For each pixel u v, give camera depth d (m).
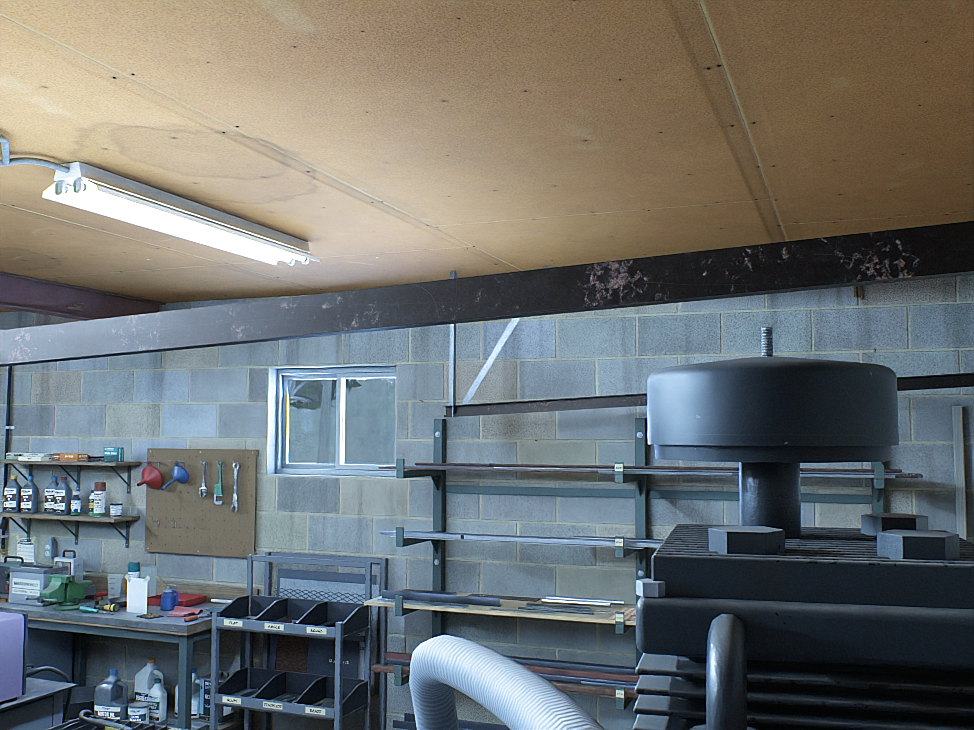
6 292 4.667
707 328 4.537
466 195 3.101
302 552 5.234
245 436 5.420
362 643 5.022
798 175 2.840
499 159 2.693
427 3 1.714
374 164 2.747
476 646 0.474
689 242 3.843
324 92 2.166
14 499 5.807
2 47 1.907
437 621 4.863
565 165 2.750
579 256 4.157
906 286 4.236
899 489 4.190
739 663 0.454
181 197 3.136
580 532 4.685
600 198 3.133
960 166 2.730
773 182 2.927
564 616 4.199
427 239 3.806
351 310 1.279
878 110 2.265
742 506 0.614
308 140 2.522
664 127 2.404
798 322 4.391
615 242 3.850
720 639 0.463
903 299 4.237
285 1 1.707
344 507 5.160
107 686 5.028
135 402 5.720
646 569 4.516
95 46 1.905
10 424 6.064
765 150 2.597
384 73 2.050
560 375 4.781
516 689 0.386
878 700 0.480
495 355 4.448
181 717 4.738
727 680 0.449
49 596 4.993
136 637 4.870
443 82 2.102
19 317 6.103
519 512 4.805
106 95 2.184
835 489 4.282
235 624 4.776
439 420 4.939
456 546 4.913
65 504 5.660
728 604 0.497
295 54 1.947
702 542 0.584
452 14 1.759
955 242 1.021
